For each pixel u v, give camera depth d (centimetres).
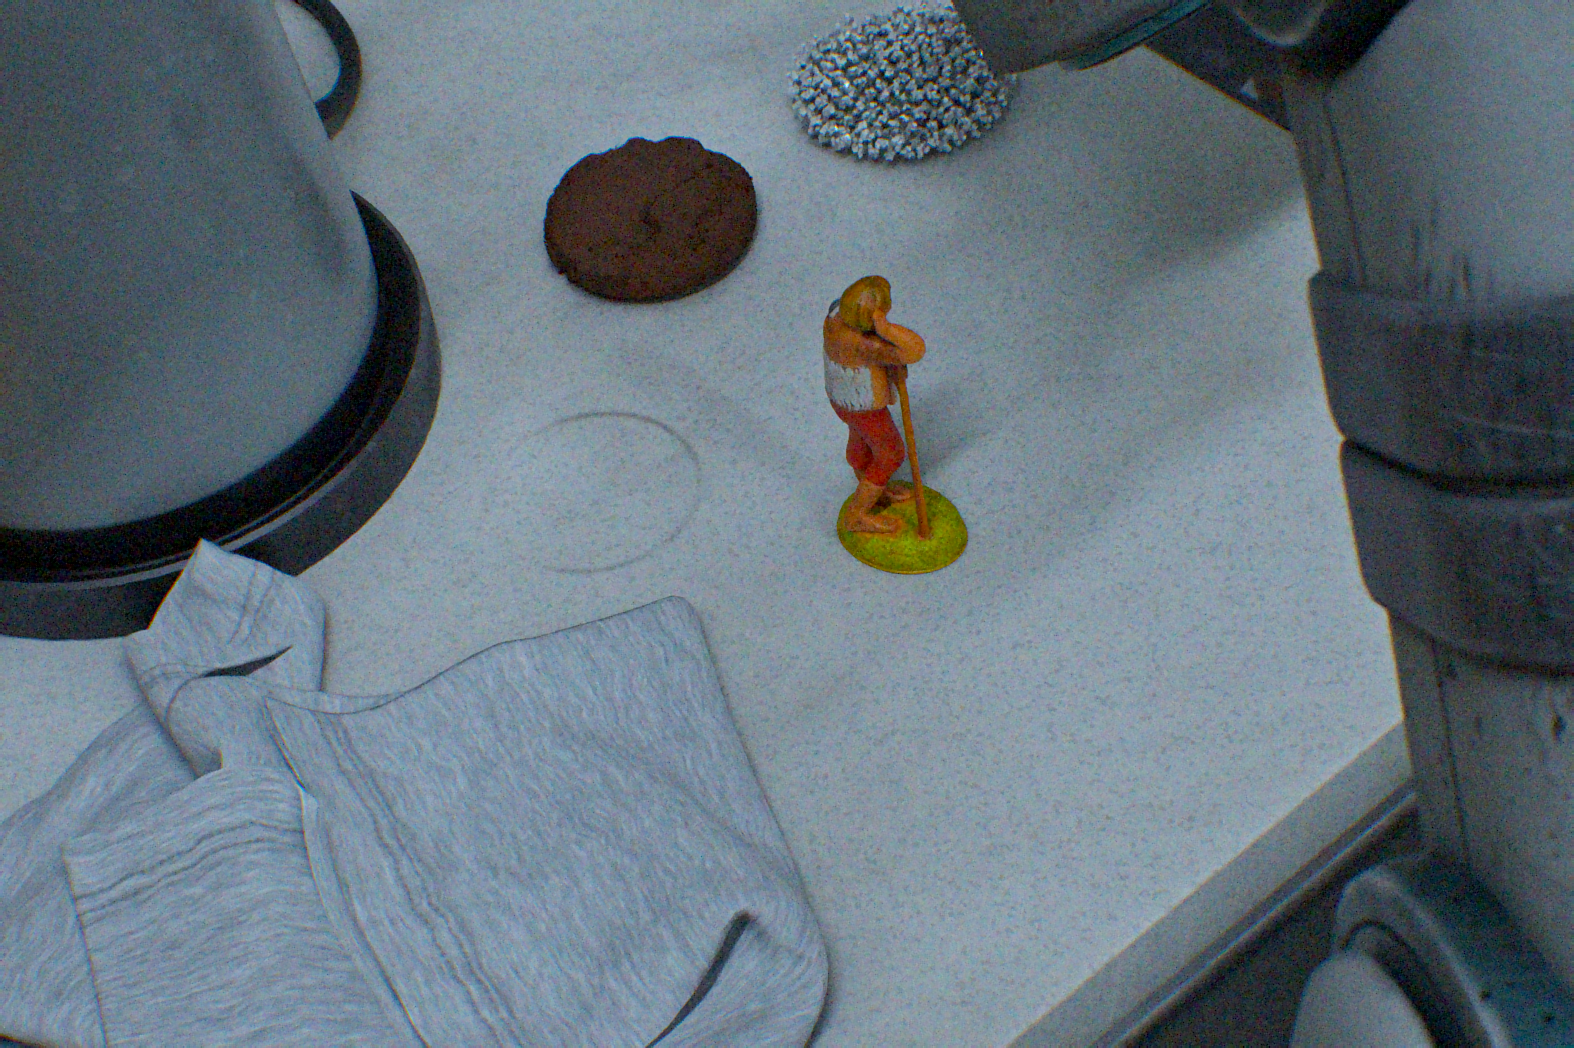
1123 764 86.3
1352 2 28.7
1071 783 86.1
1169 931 83.8
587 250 100.1
